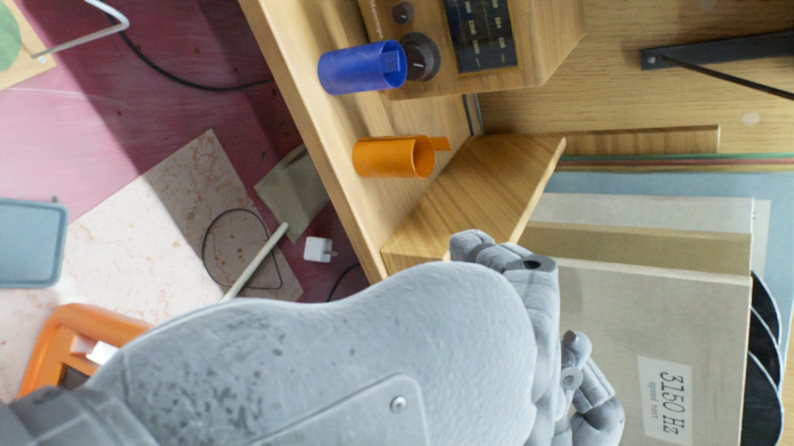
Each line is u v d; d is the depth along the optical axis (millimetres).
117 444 68
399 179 490
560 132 541
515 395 108
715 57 461
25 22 459
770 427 402
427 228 472
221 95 652
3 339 467
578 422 291
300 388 84
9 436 63
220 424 79
